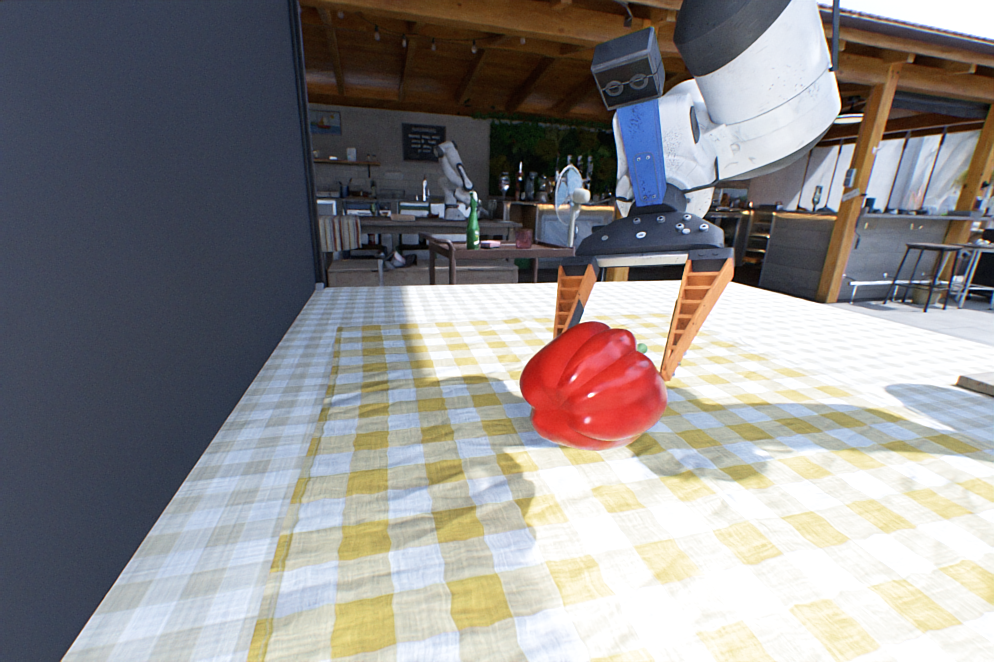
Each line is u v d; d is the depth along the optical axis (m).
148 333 0.322
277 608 0.256
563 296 0.372
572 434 0.242
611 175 6.913
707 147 0.387
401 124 5.909
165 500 0.334
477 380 0.585
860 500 0.368
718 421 0.496
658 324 0.889
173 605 0.257
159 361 0.336
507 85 5.872
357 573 0.281
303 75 0.969
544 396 0.250
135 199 0.314
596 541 0.315
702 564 0.297
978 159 4.623
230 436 0.435
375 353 0.674
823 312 1.045
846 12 9.909
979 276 4.833
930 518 0.350
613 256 0.374
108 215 0.282
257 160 0.633
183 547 0.299
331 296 1.042
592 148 6.721
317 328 0.792
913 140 8.491
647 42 0.285
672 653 0.238
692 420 0.496
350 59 5.087
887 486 0.388
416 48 4.842
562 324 0.356
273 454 0.408
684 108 0.344
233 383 0.492
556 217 6.048
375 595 0.266
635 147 0.349
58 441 0.230
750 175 0.428
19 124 0.215
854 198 4.216
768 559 0.303
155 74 0.351
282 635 0.240
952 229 4.862
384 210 5.559
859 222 4.506
